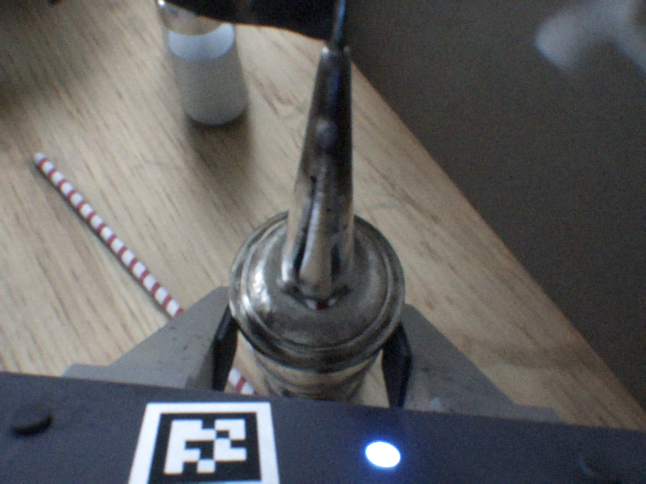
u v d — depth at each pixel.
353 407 0.091
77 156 0.286
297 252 0.113
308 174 0.088
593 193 0.387
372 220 0.274
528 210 0.464
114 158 0.286
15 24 0.324
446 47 0.451
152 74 0.310
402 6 0.476
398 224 0.273
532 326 0.253
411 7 0.466
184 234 0.269
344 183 0.091
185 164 0.286
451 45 0.444
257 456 0.077
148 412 0.084
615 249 0.396
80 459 0.074
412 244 0.269
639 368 0.439
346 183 0.091
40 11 0.328
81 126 0.294
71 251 0.264
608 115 0.342
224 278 0.260
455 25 0.427
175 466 0.074
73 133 0.292
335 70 0.067
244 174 0.284
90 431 0.079
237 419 0.085
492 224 0.526
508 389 0.241
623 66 0.315
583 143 0.372
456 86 0.466
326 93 0.071
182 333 0.135
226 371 0.151
